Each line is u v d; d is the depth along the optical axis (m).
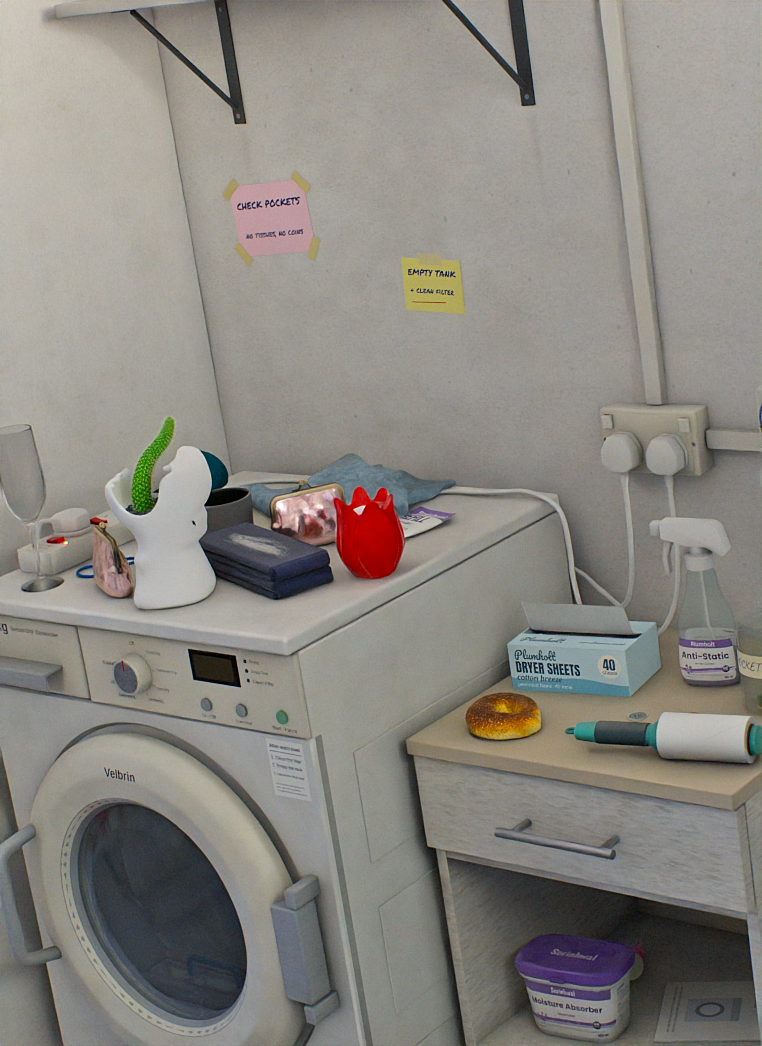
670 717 2.537
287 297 3.251
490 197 2.960
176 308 3.319
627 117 2.767
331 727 2.656
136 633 2.747
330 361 3.236
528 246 2.945
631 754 2.584
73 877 2.959
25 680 2.881
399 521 2.760
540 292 2.956
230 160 3.238
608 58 2.758
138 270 3.253
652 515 2.954
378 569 2.735
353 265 3.151
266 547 2.792
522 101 2.874
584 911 3.042
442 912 2.850
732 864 2.476
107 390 3.220
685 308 2.819
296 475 3.291
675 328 2.838
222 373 3.386
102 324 3.204
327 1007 2.724
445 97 2.956
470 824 2.717
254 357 3.332
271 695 2.641
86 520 3.024
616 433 2.891
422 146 3.006
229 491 3.024
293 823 2.693
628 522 2.911
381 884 2.751
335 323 3.207
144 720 2.813
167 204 3.290
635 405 2.897
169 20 3.228
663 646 2.912
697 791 2.465
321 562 2.740
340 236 3.149
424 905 2.819
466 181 2.977
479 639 2.877
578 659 2.779
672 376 2.864
